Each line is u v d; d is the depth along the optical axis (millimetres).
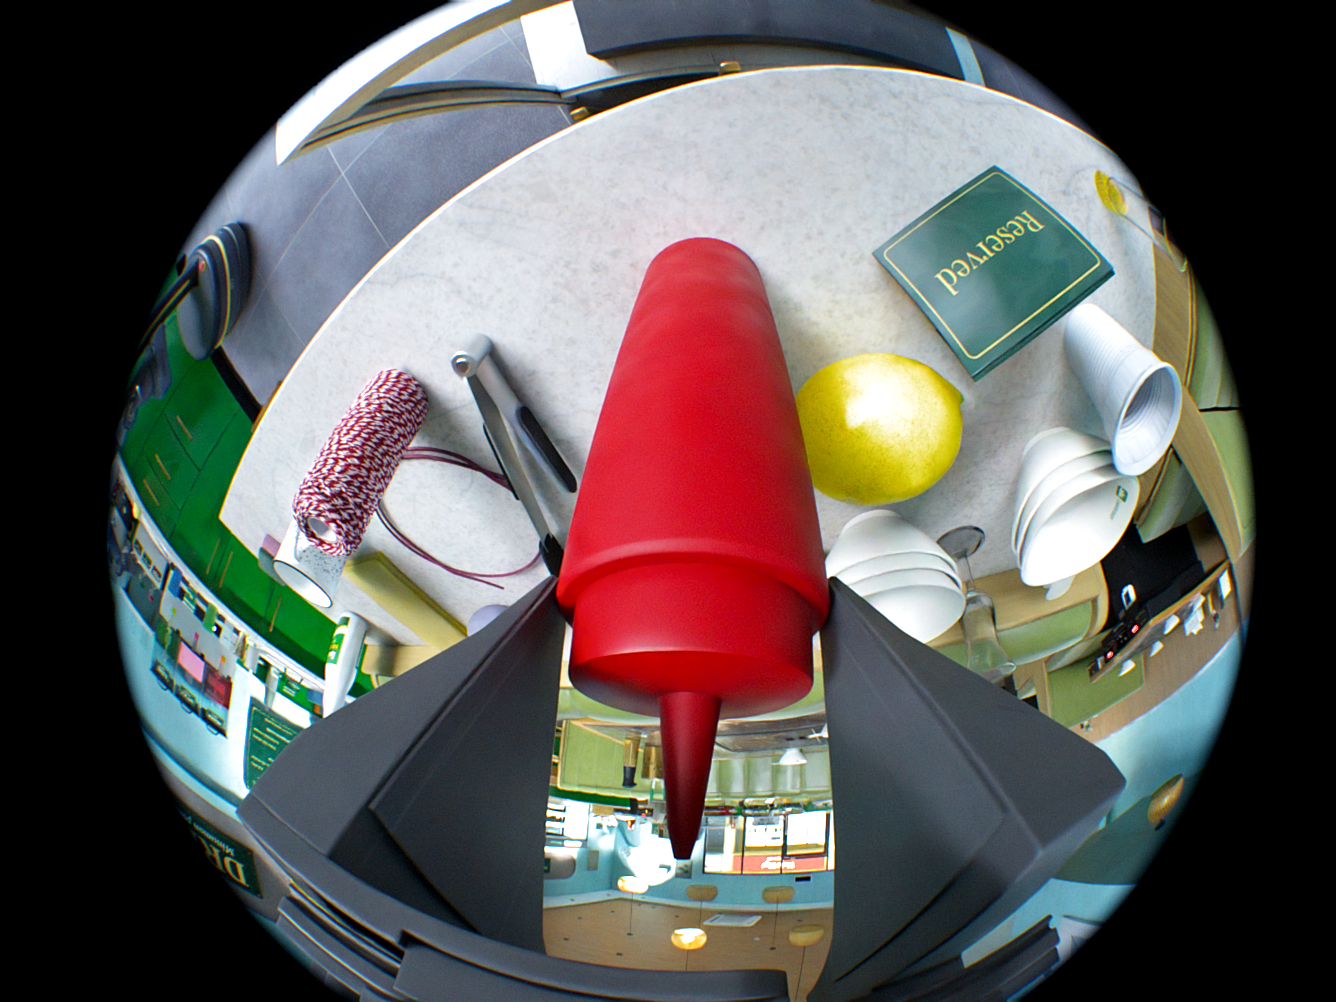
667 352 102
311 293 819
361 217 668
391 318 189
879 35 189
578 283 185
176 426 585
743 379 96
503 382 223
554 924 4614
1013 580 349
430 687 50
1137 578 1128
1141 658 1640
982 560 348
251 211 372
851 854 60
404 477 302
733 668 67
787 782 2283
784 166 131
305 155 344
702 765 70
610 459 87
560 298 192
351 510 174
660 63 388
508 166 129
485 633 67
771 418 92
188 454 697
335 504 164
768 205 148
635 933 4841
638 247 170
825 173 130
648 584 70
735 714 92
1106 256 95
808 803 5350
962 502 289
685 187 144
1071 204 84
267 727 1244
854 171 126
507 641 66
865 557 256
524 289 186
